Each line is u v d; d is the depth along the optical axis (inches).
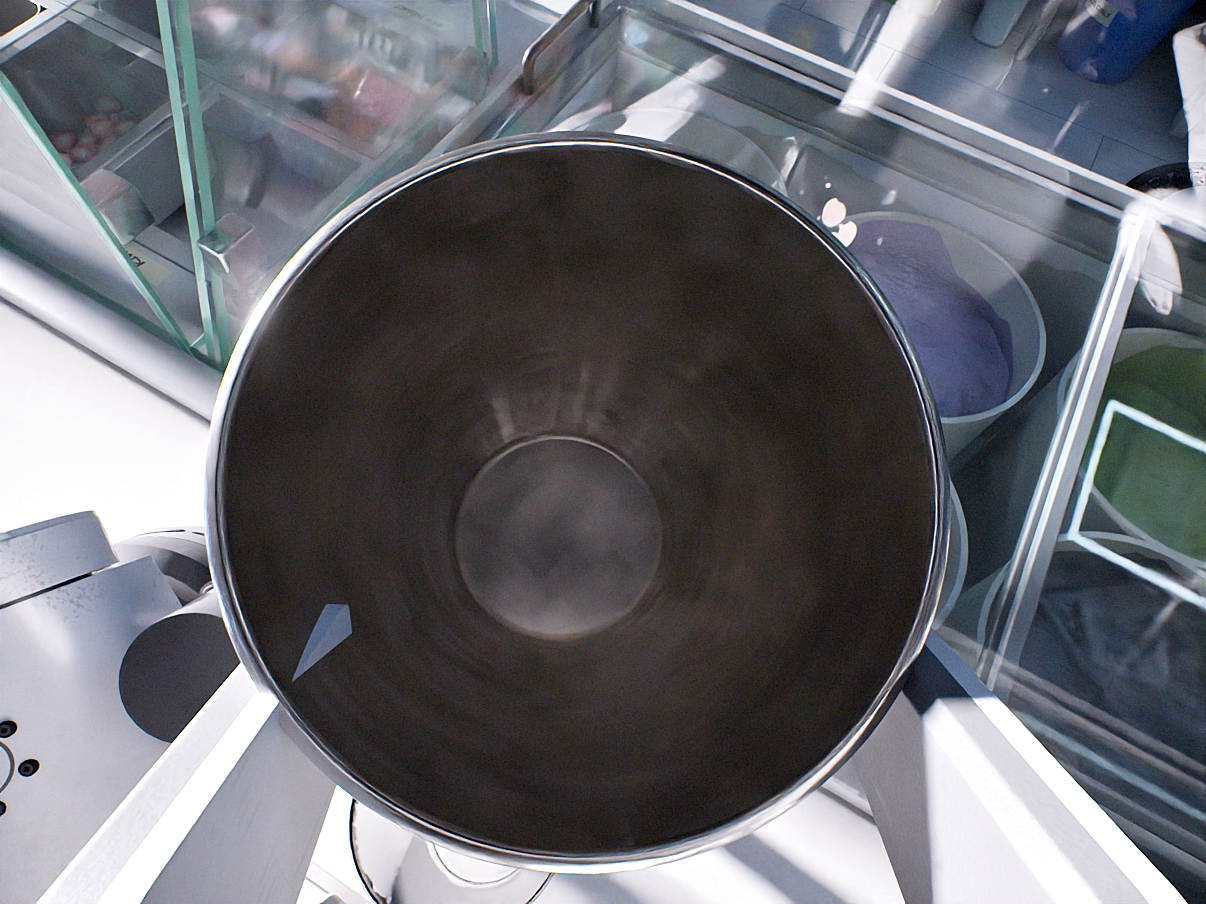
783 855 17.58
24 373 21.77
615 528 7.52
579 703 5.36
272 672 3.30
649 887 17.09
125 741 8.08
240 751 2.92
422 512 6.30
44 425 21.09
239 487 3.53
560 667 6.31
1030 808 2.75
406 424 5.46
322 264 3.68
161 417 21.46
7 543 7.69
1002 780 2.90
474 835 3.27
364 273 3.99
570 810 3.70
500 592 7.30
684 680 5.18
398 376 4.97
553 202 4.25
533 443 7.57
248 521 3.58
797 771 3.51
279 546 3.84
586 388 6.58
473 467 7.26
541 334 5.65
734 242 4.29
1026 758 3.03
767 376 4.97
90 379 21.84
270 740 3.18
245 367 3.49
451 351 5.30
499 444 7.33
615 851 3.31
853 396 4.30
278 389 3.79
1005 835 2.73
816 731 3.69
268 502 3.79
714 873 17.31
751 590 5.36
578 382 6.48
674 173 3.99
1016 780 2.90
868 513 4.25
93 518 8.75
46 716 7.62
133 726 8.19
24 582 7.72
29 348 22.15
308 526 4.21
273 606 3.59
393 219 3.85
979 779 2.97
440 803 3.43
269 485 3.81
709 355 5.33
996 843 2.79
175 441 21.16
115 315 21.58
